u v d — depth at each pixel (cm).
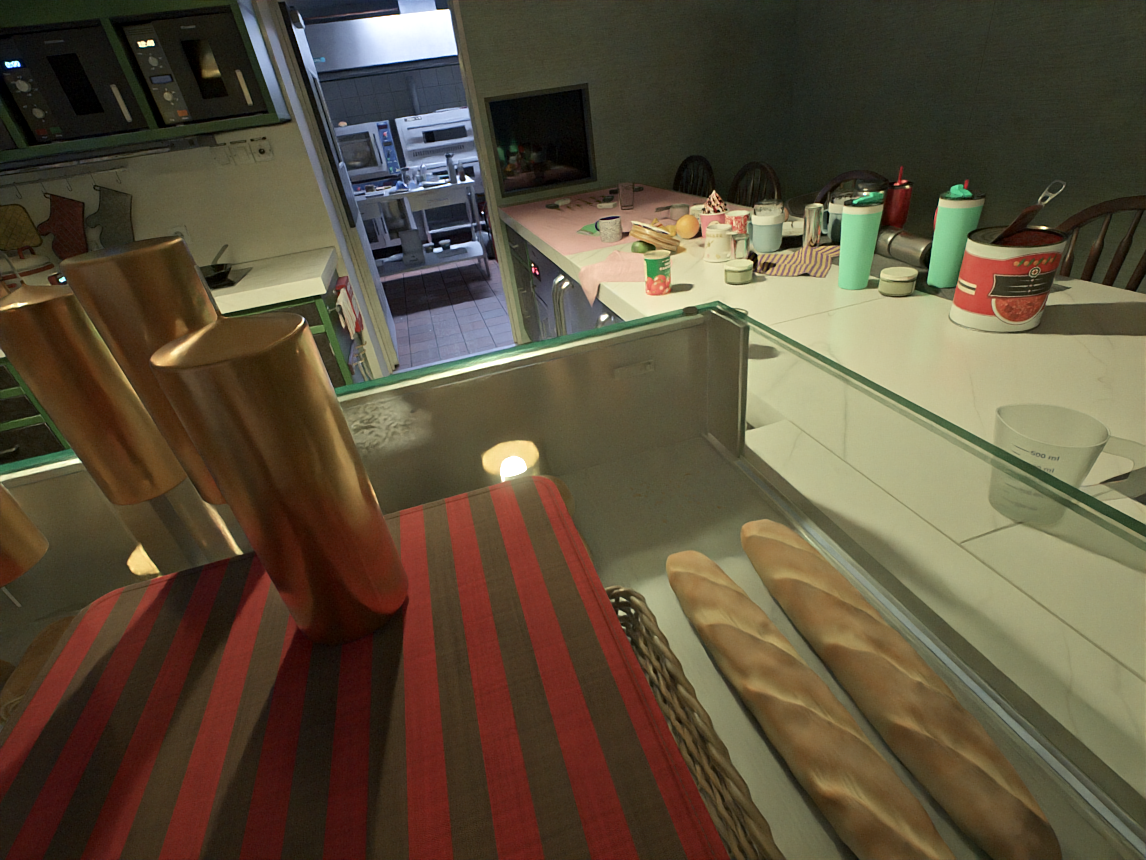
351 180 654.1
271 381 24.4
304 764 26.3
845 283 139.8
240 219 275.3
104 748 28.4
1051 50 218.5
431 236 778.4
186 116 228.8
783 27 341.4
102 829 24.9
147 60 217.6
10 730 30.0
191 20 212.6
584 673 28.6
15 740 29.5
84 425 44.5
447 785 24.6
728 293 149.5
